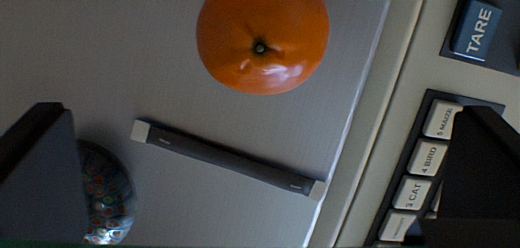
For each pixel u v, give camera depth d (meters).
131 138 0.274
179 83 0.265
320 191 0.286
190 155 0.277
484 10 0.267
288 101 0.268
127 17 0.251
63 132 0.095
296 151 0.280
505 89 0.304
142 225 0.307
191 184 0.292
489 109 0.097
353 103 0.267
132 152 0.285
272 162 0.284
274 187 0.291
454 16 0.274
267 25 0.200
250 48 0.203
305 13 0.206
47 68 0.264
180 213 0.302
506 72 0.297
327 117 0.271
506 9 0.276
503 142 0.083
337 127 0.273
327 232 0.329
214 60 0.213
